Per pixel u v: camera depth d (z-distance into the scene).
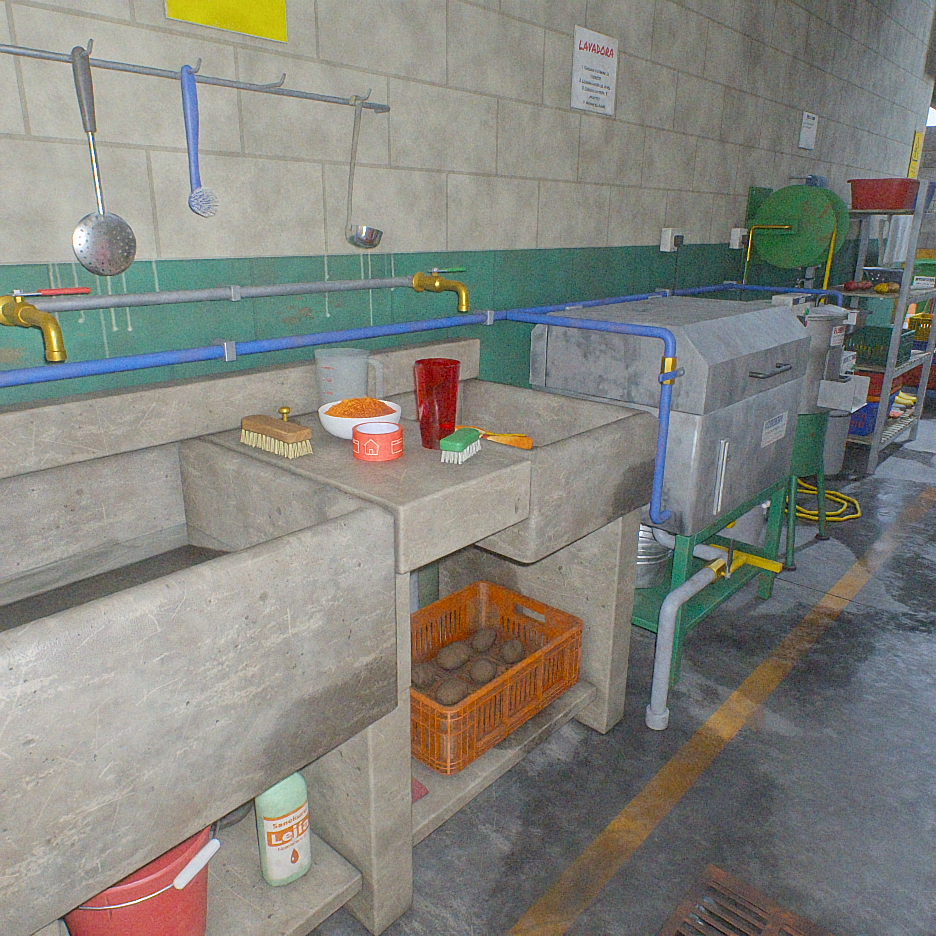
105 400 1.341
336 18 1.607
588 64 2.277
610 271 2.625
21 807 0.808
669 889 1.511
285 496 1.258
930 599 2.701
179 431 1.459
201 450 1.439
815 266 3.933
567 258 2.418
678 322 1.982
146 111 1.359
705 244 3.123
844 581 2.829
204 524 1.478
